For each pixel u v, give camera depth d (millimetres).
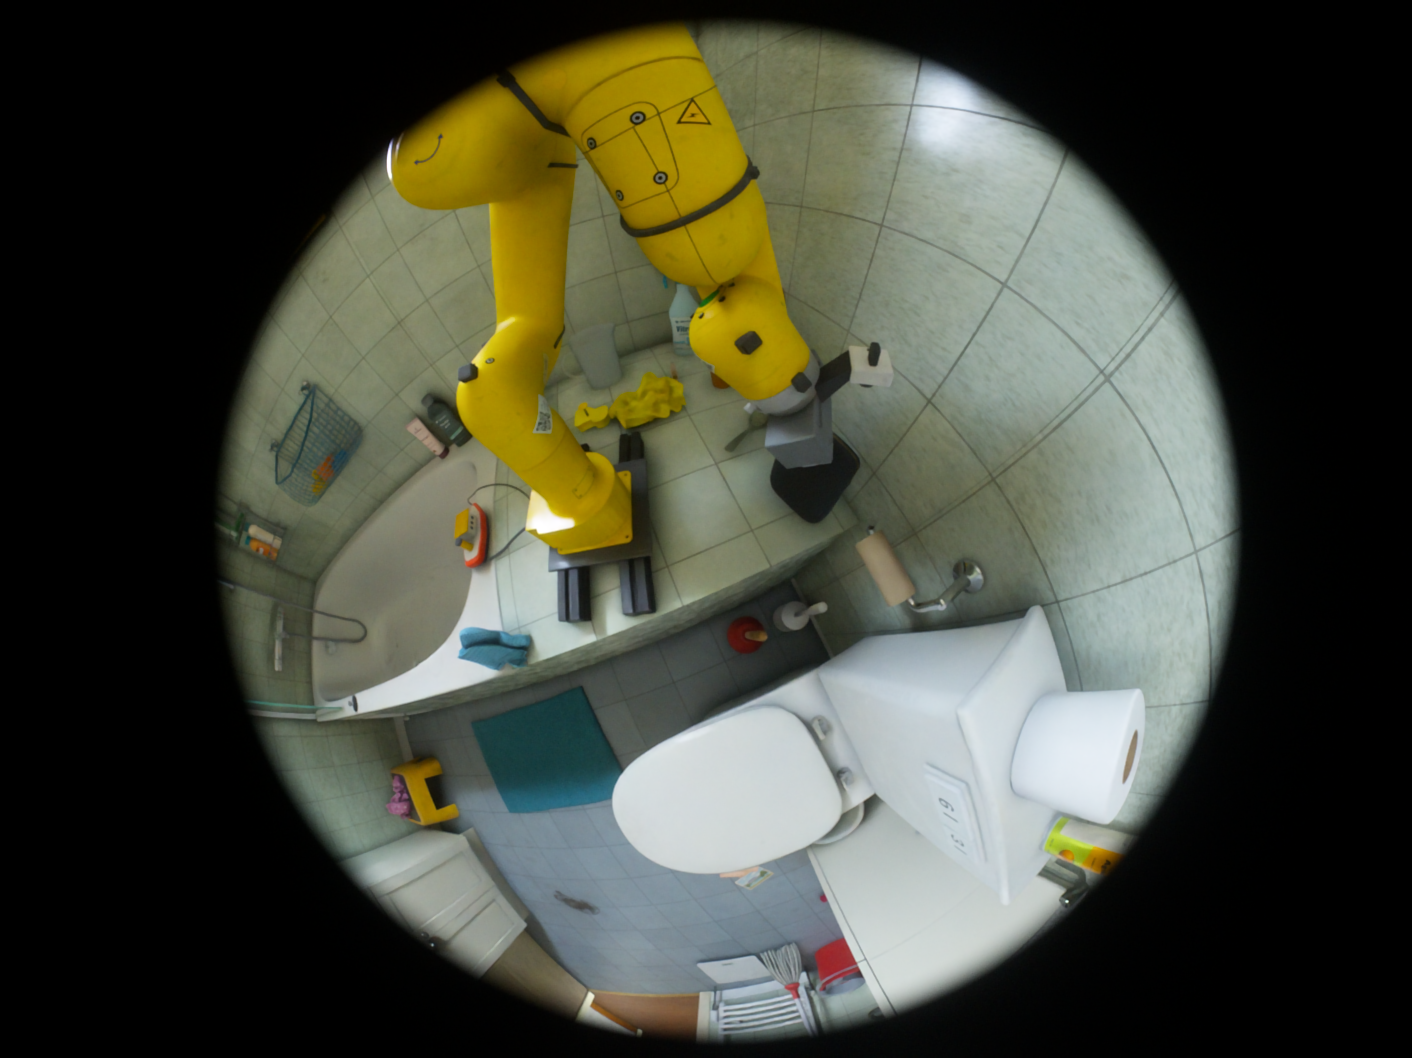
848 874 272
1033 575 158
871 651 390
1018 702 112
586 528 314
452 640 331
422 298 197
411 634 661
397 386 294
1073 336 55
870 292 207
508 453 187
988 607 223
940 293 139
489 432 157
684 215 70
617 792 337
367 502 409
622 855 501
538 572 395
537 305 163
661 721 763
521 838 453
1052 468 117
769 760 371
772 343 156
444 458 517
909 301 174
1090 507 89
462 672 309
